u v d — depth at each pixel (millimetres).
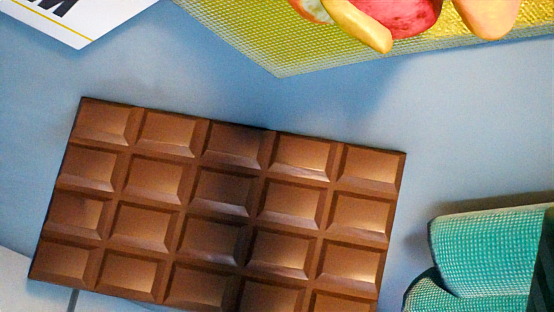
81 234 437
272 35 372
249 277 427
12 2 383
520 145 415
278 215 433
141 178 441
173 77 426
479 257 453
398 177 436
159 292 427
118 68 429
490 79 377
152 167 442
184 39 397
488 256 450
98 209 438
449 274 465
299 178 440
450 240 462
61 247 433
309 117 431
